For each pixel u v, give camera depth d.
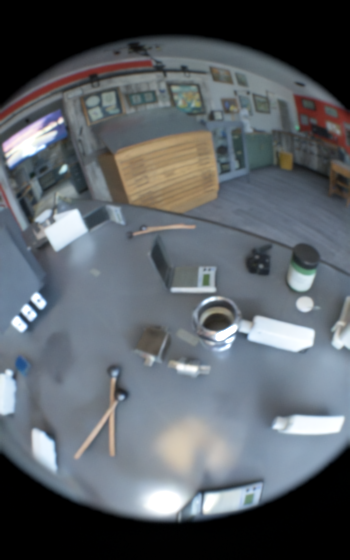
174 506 0.113
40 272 0.477
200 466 0.181
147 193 1.939
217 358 0.315
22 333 0.429
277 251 0.458
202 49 0.989
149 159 1.768
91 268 0.556
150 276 0.483
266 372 0.274
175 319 0.388
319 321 0.303
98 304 0.453
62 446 0.210
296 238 1.734
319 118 2.718
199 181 2.231
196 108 2.327
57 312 0.460
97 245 0.638
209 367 0.291
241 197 2.500
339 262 1.389
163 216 0.678
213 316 0.353
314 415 0.184
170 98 2.027
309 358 0.263
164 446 0.218
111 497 0.126
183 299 0.417
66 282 0.538
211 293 0.414
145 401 0.282
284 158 3.162
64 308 0.466
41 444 0.174
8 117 0.897
